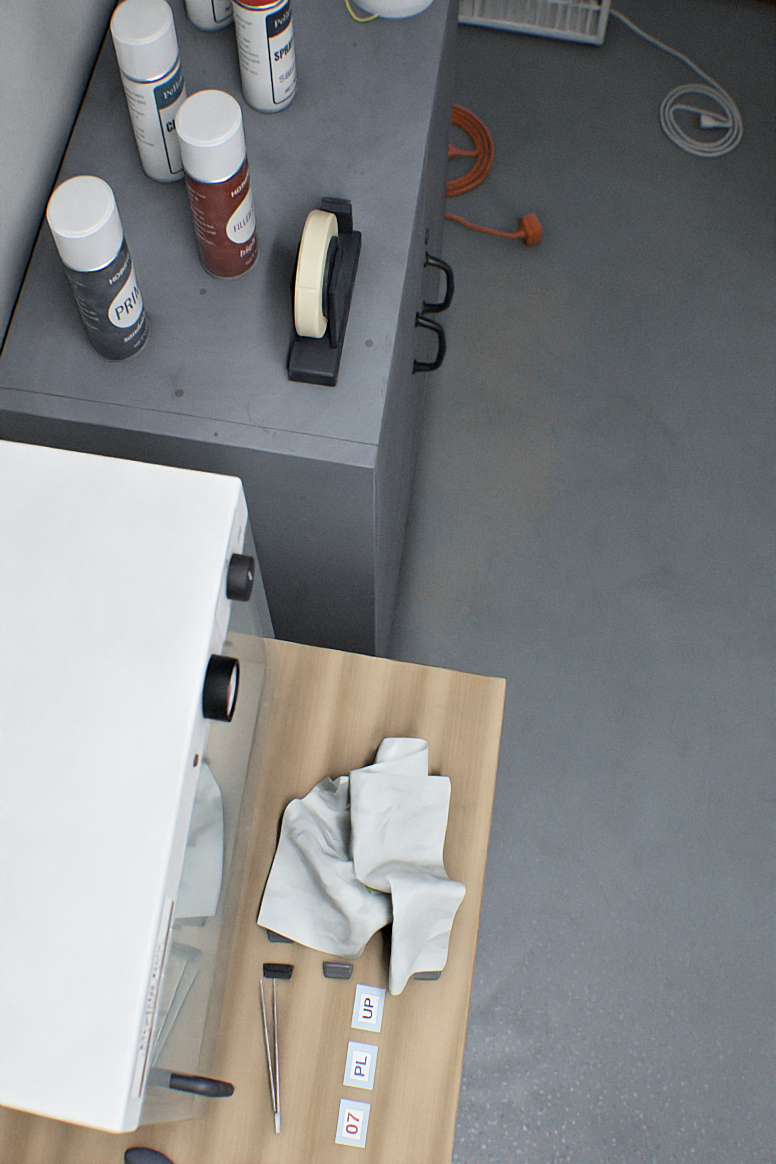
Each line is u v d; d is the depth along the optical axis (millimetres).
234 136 1071
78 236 1023
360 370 1208
